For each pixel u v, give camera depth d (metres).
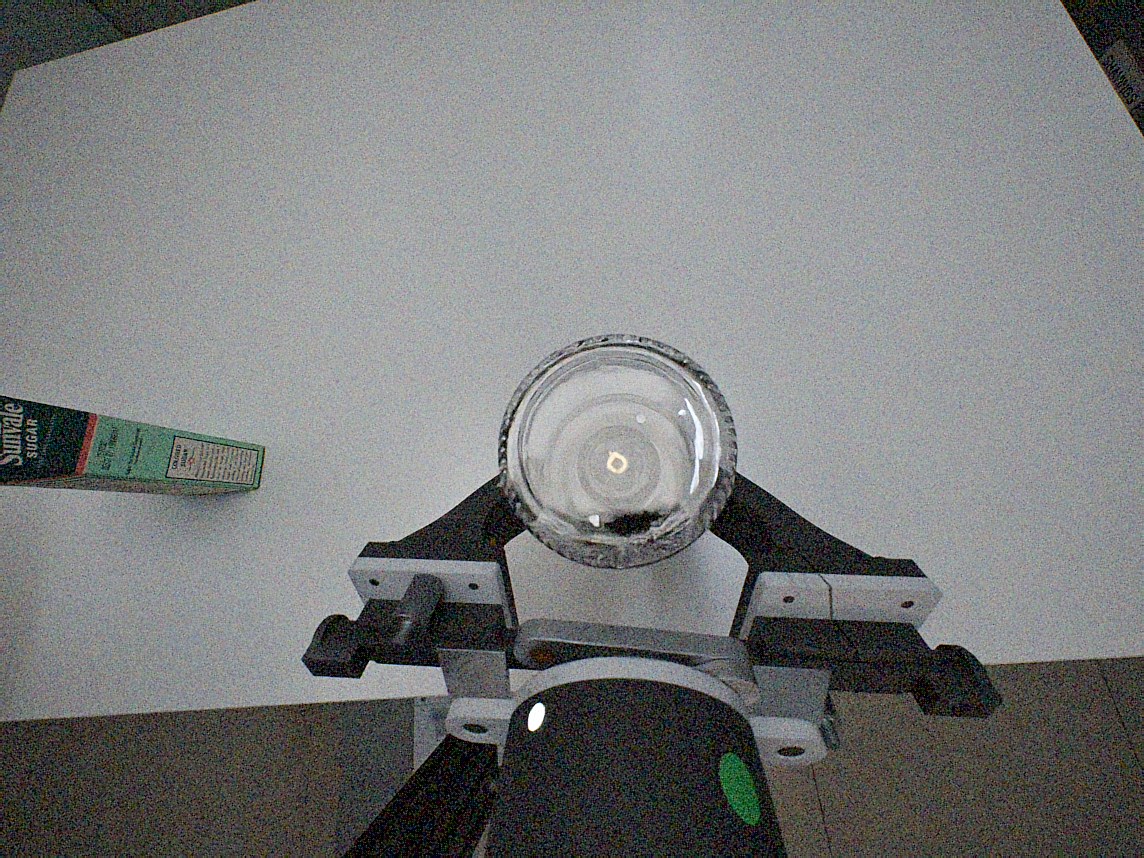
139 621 0.320
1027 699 0.789
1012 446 0.257
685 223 0.333
